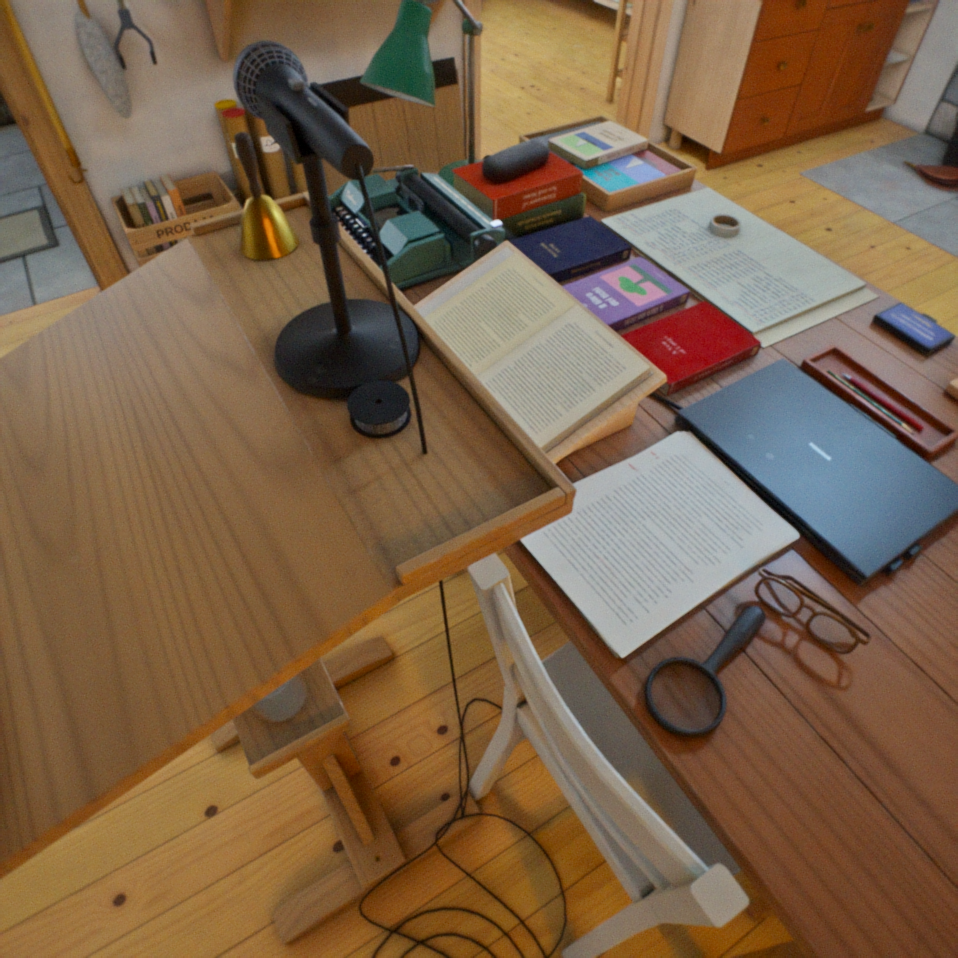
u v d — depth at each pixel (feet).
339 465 1.596
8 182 9.963
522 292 3.161
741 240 4.092
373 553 1.432
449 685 4.781
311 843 4.099
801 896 1.848
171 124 6.885
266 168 7.167
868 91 10.542
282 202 2.374
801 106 9.932
